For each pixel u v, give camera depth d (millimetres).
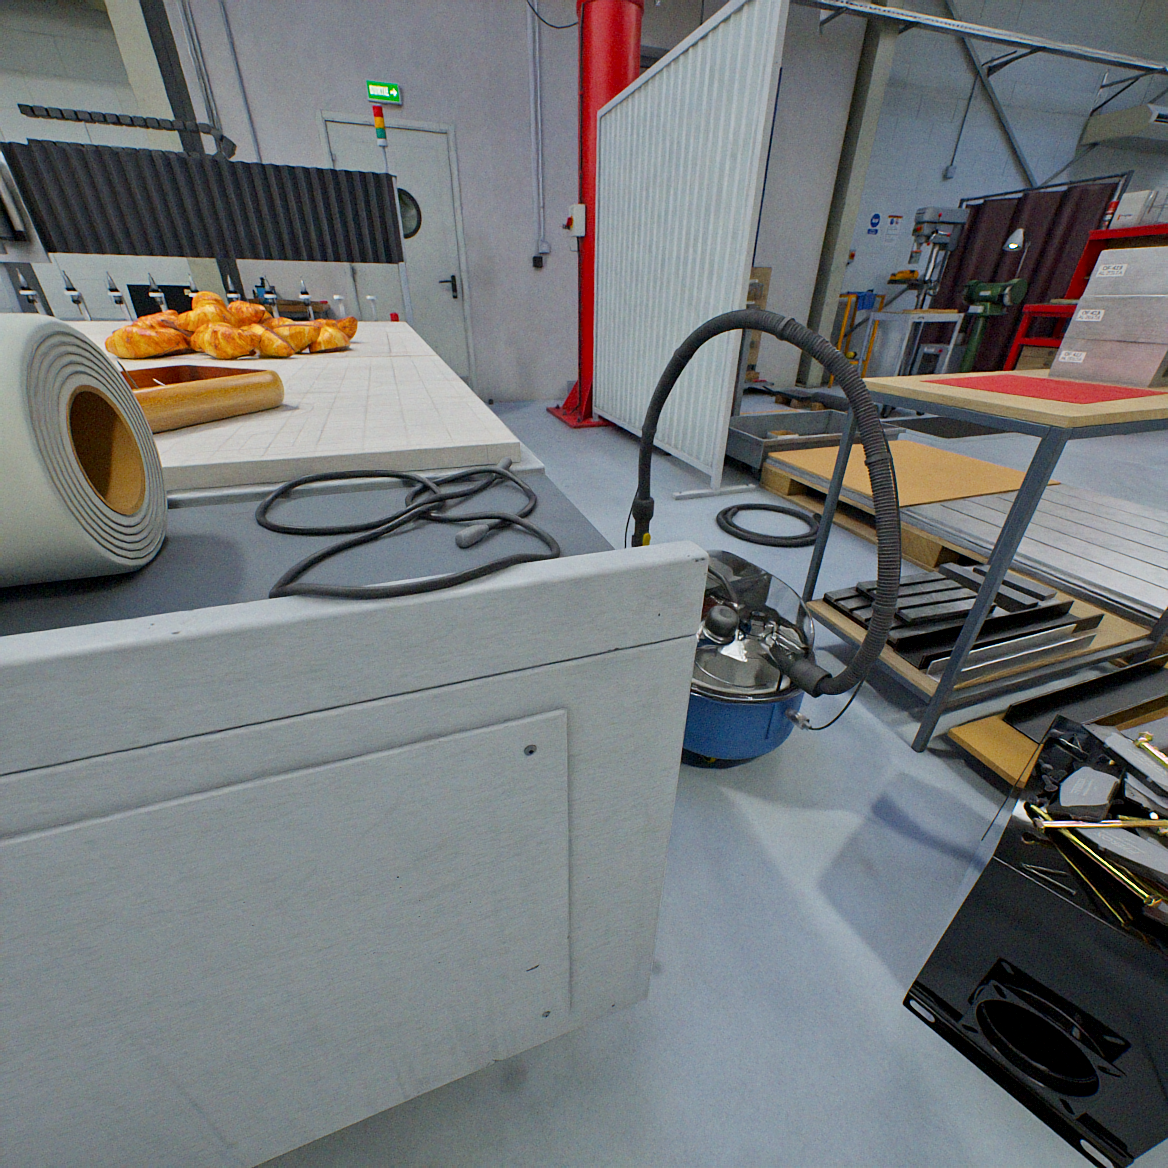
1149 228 4187
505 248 4711
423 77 4021
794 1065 742
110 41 3620
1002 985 679
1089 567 1683
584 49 3436
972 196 6235
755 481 3082
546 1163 657
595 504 2719
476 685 356
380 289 4550
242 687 301
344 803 358
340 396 857
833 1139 679
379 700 338
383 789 364
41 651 263
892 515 808
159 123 2881
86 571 348
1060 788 729
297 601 307
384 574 391
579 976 597
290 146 3959
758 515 2602
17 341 299
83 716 280
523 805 420
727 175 2359
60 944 336
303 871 375
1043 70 5816
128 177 2839
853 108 5233
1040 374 1336
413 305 4684
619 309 3640
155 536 412
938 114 5662
